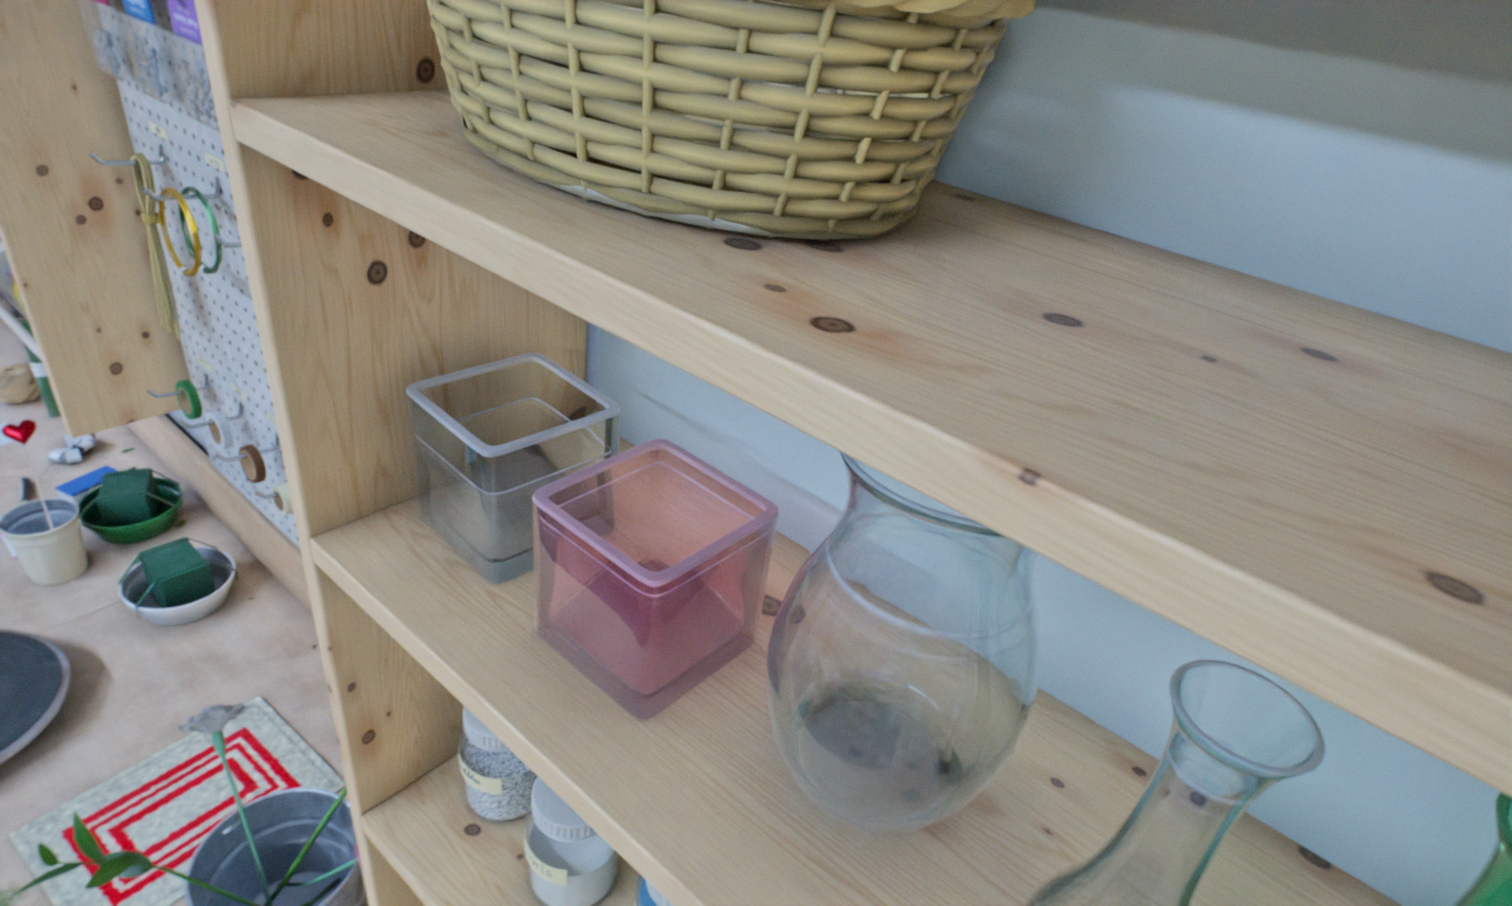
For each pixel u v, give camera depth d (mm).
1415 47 317
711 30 281
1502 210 317
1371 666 170
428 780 743
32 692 1150
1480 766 163
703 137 305
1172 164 381
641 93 303
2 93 1057
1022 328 286
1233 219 373
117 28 1060
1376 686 171
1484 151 314
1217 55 357
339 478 556
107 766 1117
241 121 415
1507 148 310
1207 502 204
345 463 555
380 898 775
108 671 1244
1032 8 304
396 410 568
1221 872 429
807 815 427
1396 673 167
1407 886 421
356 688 645
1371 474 227
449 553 561
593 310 290
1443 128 319
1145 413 242
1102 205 406
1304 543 193
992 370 254
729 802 428
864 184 322
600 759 440
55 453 1627
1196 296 340
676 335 268
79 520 1373
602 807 417
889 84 291
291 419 513
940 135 327
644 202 327
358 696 650
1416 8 313
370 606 525
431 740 736
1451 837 400
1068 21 389
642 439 693
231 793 1102
